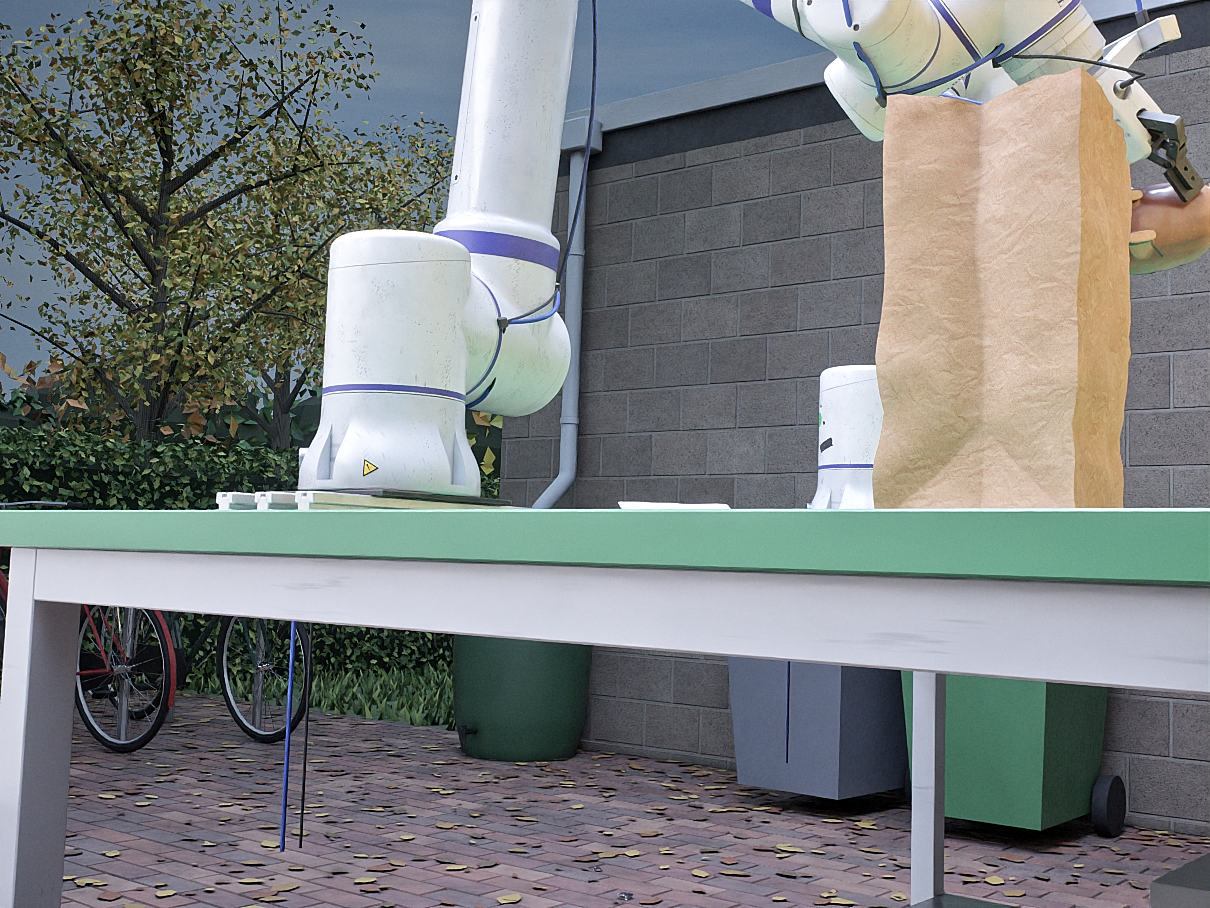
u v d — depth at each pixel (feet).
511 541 2.735
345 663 31.146
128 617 19.042
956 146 3.544
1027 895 11.849
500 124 5.290
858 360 17.984
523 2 5.310
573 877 11.966
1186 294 15.442
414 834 13.609
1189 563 1.906
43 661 3.992
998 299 3.458
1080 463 3.389
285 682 29.829
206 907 10.558
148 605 3.592
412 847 12.997
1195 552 1.902
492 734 18.786
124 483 26.850
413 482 4.613
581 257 20.863
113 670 18.340
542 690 18.769
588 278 21.051
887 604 2.231
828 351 18.286
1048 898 11.757
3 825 3.966
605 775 17.849
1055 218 3.370
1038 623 2.068
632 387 20.317
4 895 3.927
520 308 5.261
